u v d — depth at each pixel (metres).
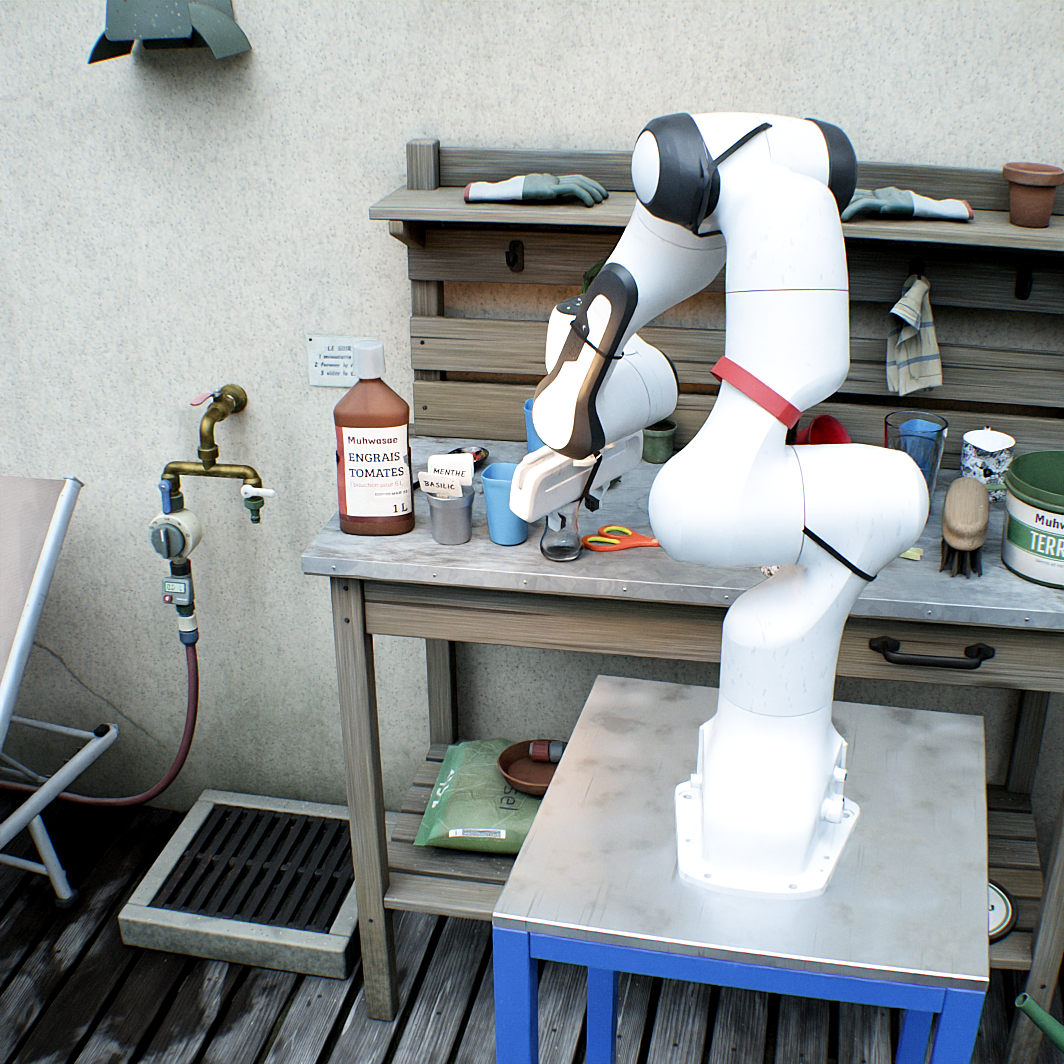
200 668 2.753
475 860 2.311
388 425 1.941
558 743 2.380
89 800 2.879
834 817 1.361
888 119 2.106
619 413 1.637
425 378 2.348
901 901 1.317
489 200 2.111
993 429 2.185
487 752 2.449
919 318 2.039
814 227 1.247
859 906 1.312
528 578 1.903
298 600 2.647
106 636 2.766
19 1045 2.255
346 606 2.010
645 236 1.487
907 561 1.923
